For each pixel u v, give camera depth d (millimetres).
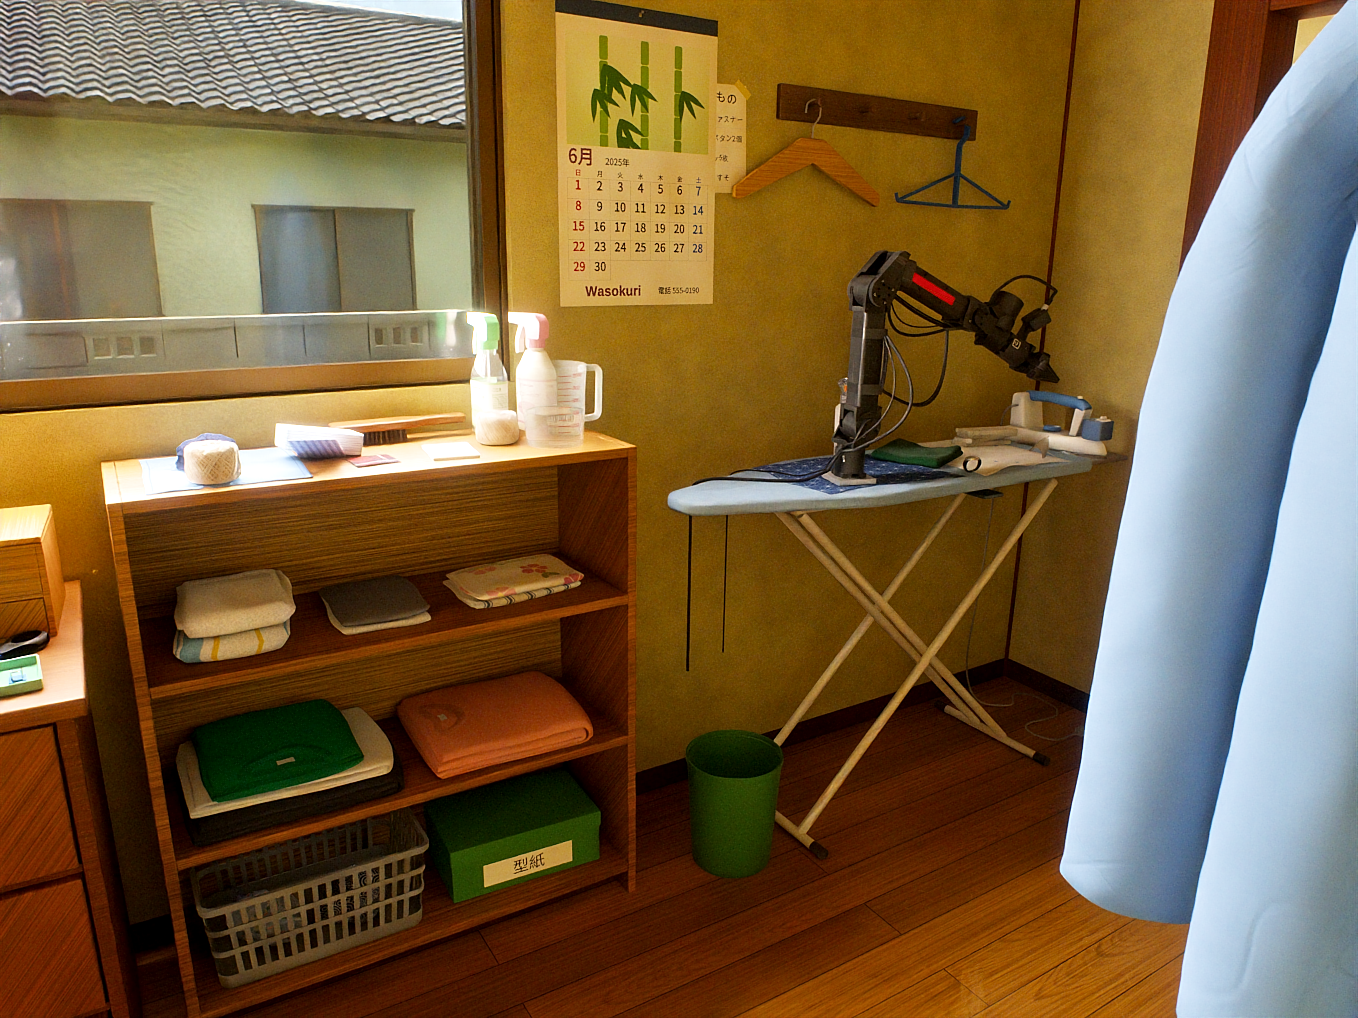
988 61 2271
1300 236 542
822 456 2178
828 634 2431
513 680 1881
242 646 1399
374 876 1694
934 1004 1603
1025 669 2804
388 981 1632
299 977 1542
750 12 1900
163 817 1362
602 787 1912
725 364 2067
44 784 1101
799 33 1973
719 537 2169
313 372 1646
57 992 1161
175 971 1638
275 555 1646
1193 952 620
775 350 2131
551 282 1810
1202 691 622
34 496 1438
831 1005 1599
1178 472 601
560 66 1715
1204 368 581
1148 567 627
